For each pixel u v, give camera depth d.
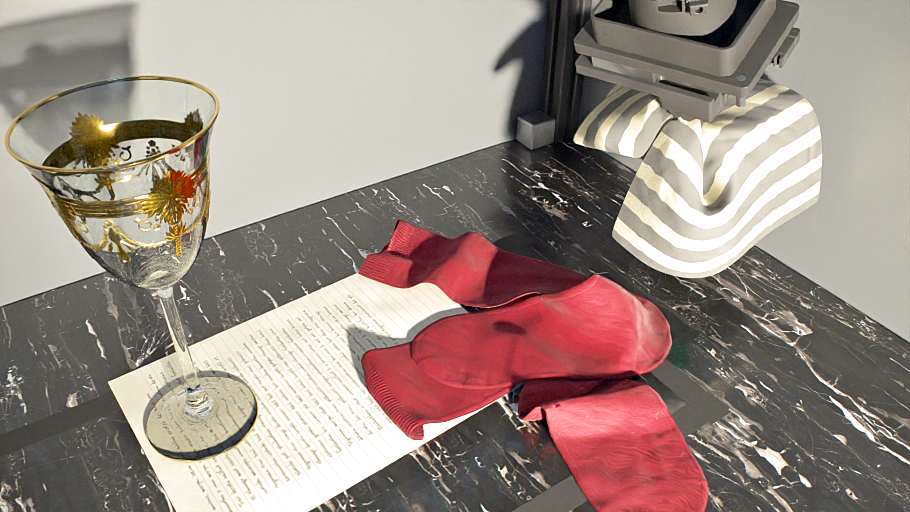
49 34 0.473
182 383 0.487
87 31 0.486
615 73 0.429
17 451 0.444
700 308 0.557
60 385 0.488
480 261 0.586
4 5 0.450
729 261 0.489
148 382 0.491
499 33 0.682
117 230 0.333
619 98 0.511
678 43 0.383
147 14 0.502
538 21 0.701
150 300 0.558
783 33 0.389
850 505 0.419
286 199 0.646
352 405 0.477
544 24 0.707
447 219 0.648
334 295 0.564
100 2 0.481
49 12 0.467
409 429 0.448
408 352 0.511
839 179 0.533
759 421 0.470
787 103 0.487
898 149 0.488
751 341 0.529
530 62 0.722
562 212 0.658
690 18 0.376
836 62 0.505
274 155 0.617
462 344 0.517
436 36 0.645
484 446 0.453
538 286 0.570
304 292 0.567
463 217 0.650
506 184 0.694
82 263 0.569
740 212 0.461
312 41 0.582
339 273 0.586
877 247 0.525
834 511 0.416
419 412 0.461
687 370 0.505
